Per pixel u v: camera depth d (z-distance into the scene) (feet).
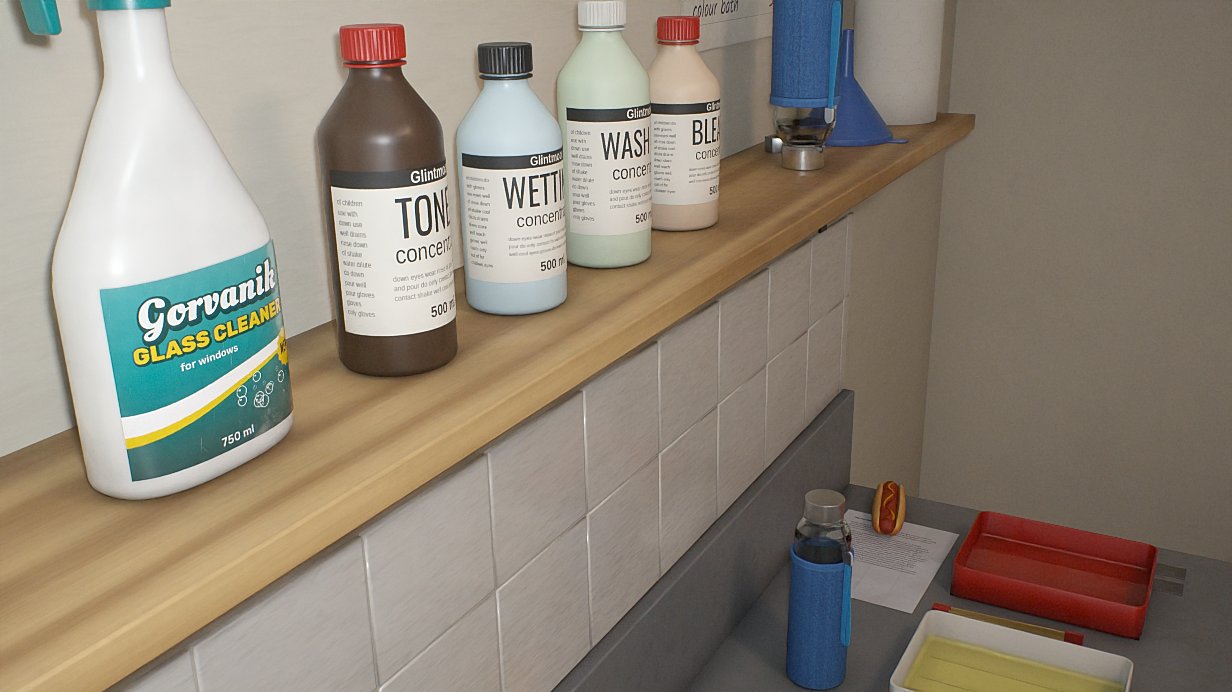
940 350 7.590
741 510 4.719
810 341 5.342
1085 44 6.626
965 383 7.577
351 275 2.086
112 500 1.699
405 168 2.025
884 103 4.805
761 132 4.489
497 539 3.186
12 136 1.795
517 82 2.385
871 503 5.882
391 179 2.019
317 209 2.406
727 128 4.197
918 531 5.595
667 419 4.065
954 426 7.703
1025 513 7.650
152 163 1.601
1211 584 5.109
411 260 2.078
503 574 3.242
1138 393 7.071
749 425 4.798
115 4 1.551
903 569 5.266
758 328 4.726
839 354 5.777
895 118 4.812
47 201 1.863
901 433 7.267
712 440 4.463
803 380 5.337
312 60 2.331
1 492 1.731
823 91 3.820
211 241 1.676
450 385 2.112
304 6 2.291
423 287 2.106
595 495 3.665
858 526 5.652
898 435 7.205
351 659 2.698
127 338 1.598
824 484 5.690
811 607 4.326
